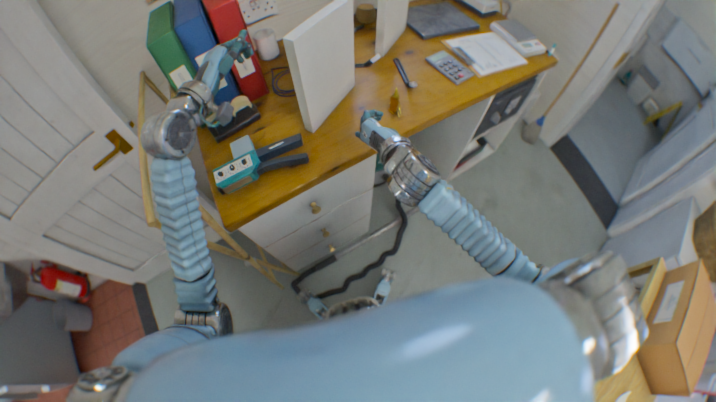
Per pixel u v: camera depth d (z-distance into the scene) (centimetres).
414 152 43.3
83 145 54.9
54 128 44.3
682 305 31.6
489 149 164.5
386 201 161.6
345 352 11.1
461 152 125.6
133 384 10.2
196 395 9.0
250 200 64.9
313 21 48.4
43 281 77.9
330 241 125.2
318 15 49.4
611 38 88.7
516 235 150.3
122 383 12.9
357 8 91.3
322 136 72.2
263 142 72.0
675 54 128.3
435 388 8.7
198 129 75.1
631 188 146.9
